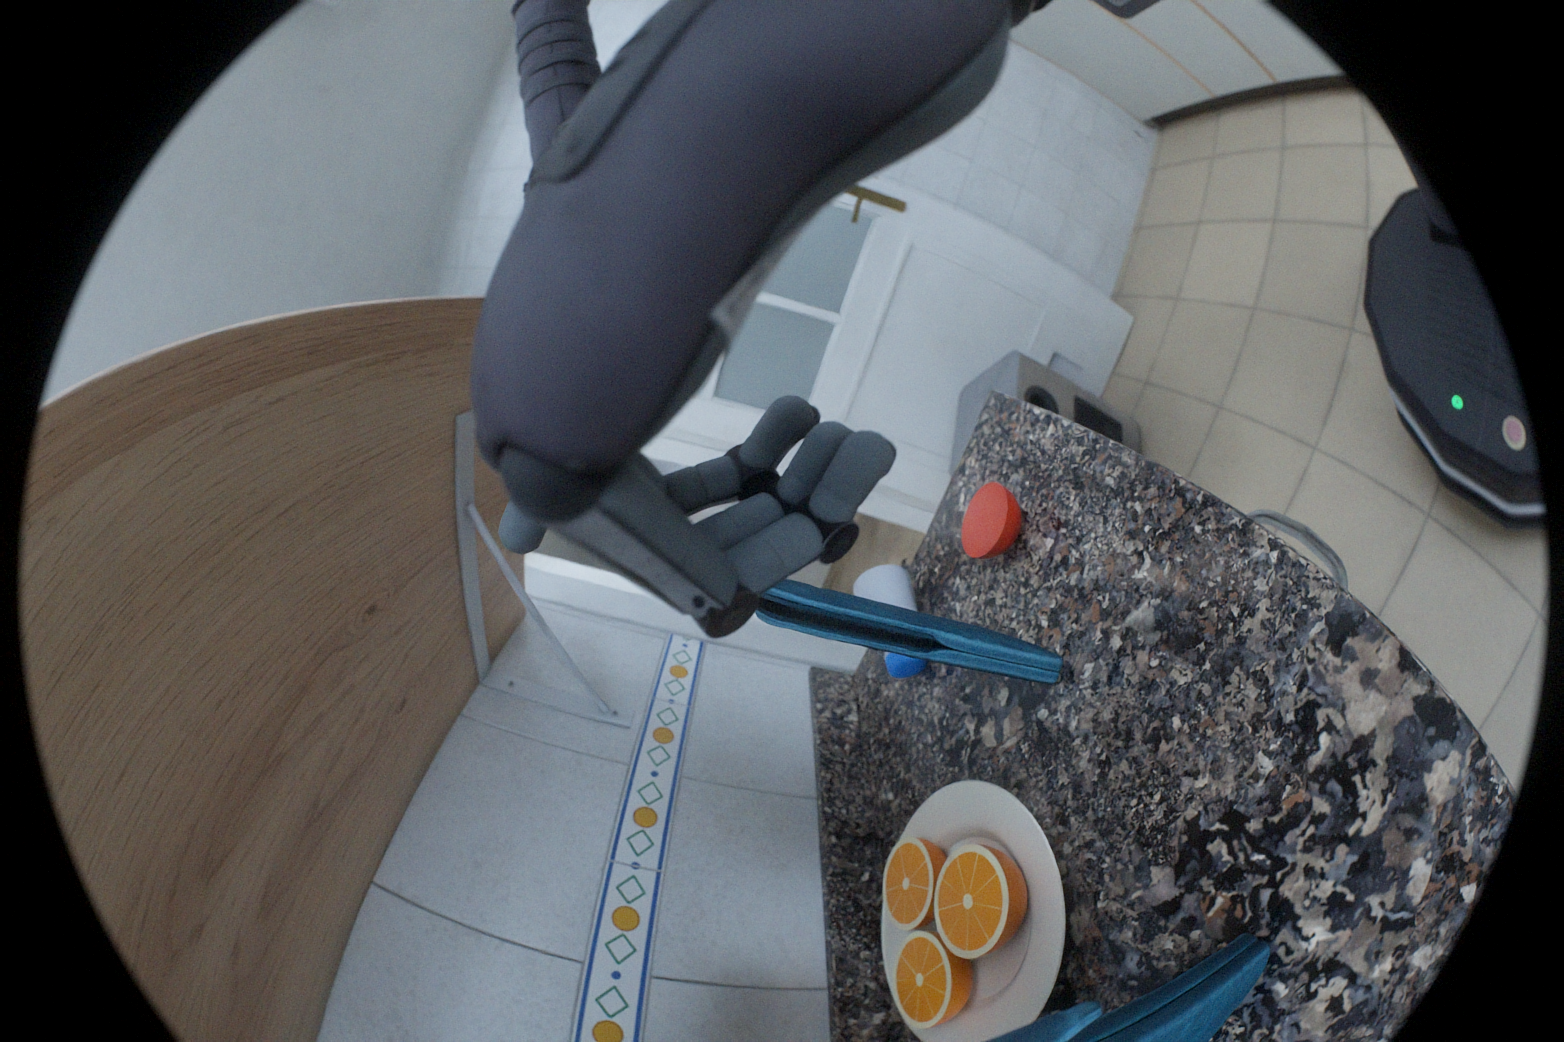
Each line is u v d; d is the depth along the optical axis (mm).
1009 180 1018
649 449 1462
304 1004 85
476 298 233
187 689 73
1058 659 239
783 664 604
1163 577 183
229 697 100
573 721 426
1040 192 1026
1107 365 1201
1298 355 509
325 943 132
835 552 117
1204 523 160
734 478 127
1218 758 126
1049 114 829
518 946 228
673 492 122
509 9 454
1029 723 260
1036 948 163
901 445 1407
